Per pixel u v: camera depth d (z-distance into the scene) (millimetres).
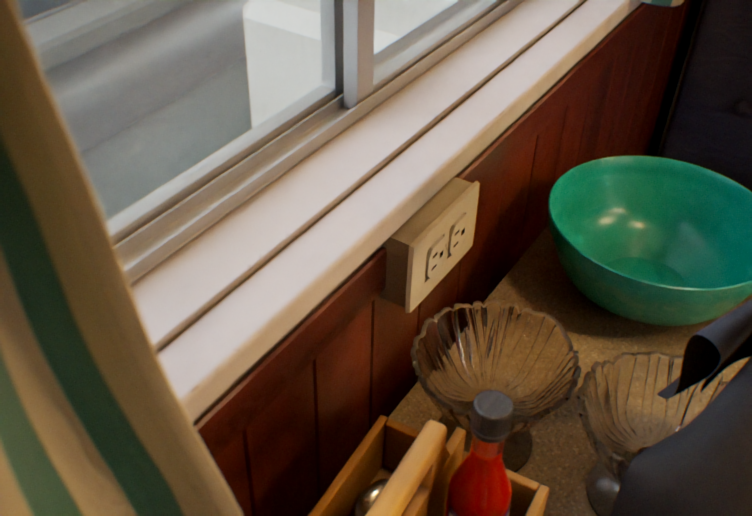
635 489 599
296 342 598
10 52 211
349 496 666
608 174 961
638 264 953
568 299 911
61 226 253
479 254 904
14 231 263
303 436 682
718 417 580
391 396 827
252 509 653
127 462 334
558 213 921
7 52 212
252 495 642
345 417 744
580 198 952
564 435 762
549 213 864
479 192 815
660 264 954
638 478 597
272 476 658
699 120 1424
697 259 940
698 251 945
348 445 775
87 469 326
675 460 588
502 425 533
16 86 220
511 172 897
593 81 1046
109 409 312
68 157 228
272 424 626
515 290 921
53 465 303
